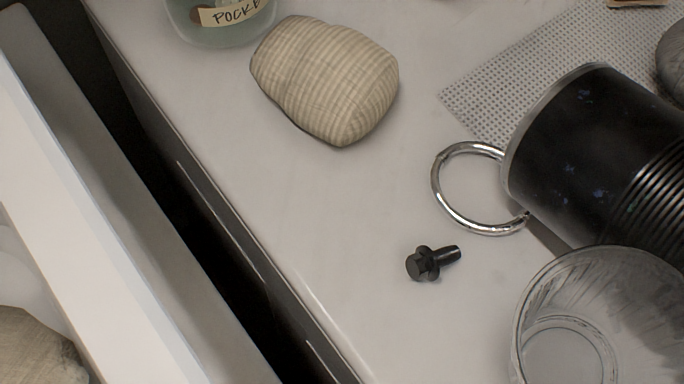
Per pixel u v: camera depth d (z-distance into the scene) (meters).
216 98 0.506
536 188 0.396
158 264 0.456
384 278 0.454
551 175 0.385
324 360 0.554
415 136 0.495
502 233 0.458
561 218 0.388
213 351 0.434
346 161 0.487
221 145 0.491
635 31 0.530
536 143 0.390
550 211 0.395
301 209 0.472
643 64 0.518
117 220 0.468
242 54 0.521
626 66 0.517
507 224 0.458
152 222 0.468
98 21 0.543
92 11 0.544
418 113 0.502
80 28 0.865
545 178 0.388
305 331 0.548
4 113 0.206
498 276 0.454
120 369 0.176
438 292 0.450
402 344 0.437
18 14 0.536
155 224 0.468
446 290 0.451
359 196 0.476
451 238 0.465
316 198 0.475
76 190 0.199
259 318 0.940
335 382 0.569
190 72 0.515
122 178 0.481
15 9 0.538
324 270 0.456
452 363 0.432
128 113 1.074
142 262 0.457
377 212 0.472
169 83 0.511
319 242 0.463
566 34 0.529
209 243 0.942
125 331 0.180
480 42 0.527
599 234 0.367
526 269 0.456
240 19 0.489
